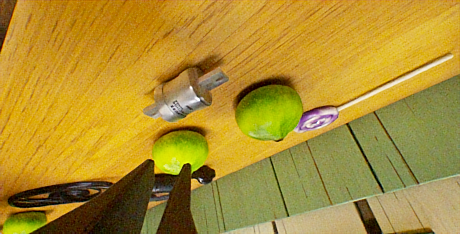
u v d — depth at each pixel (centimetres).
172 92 14.7
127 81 15.7
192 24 12.7
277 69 17.8
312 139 34.3
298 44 15.7
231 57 15.6
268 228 36.9
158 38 13.1
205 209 45.5
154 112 16.6
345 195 29.5
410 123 26.8
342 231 29.9
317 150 33.4
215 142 28.3
